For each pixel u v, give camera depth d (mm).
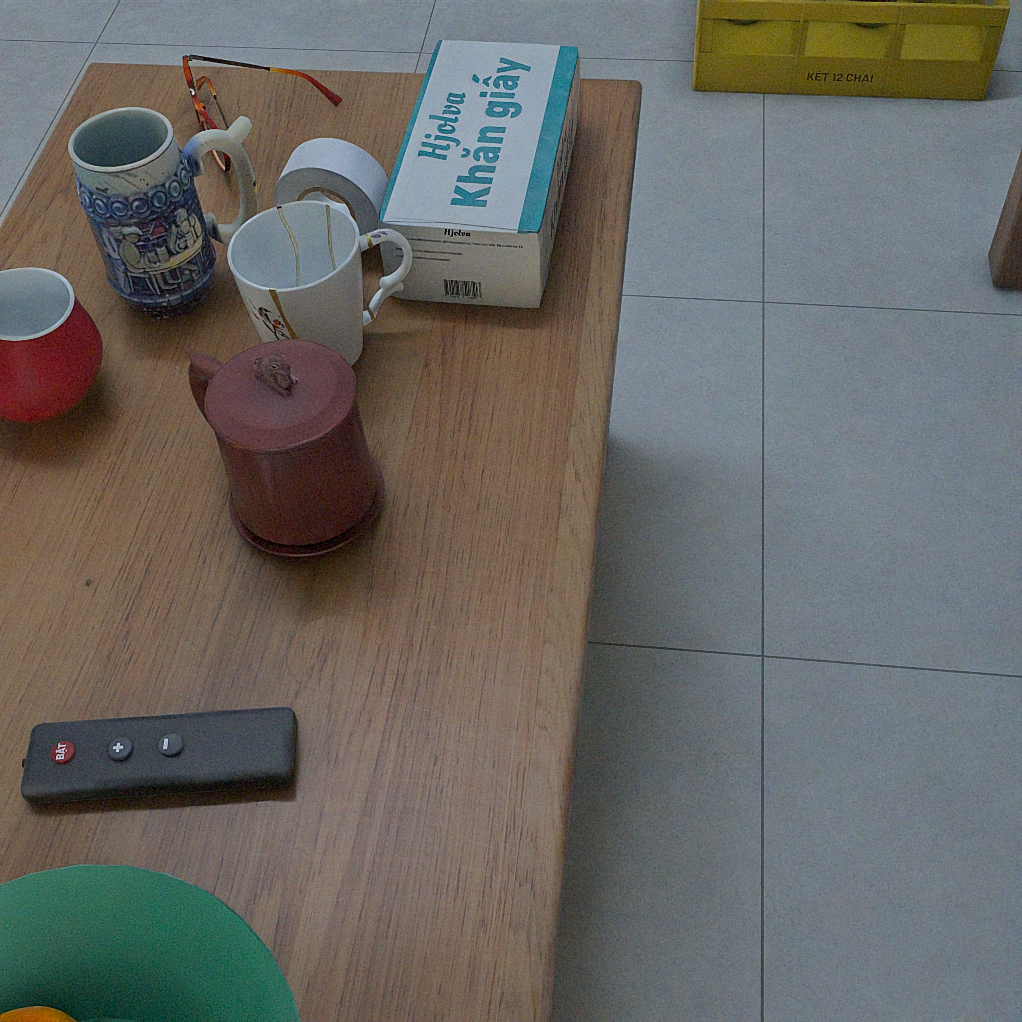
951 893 1110
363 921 676
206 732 729
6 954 634
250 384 759
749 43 1843
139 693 766
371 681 765
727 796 1174
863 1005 1056
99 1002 644
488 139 965
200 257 937
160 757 721
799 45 1761
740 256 1620
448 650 776
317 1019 646
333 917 678
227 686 767
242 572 818
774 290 1580
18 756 744
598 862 1141
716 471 1409
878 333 1527
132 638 791
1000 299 1553
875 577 1314
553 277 974
